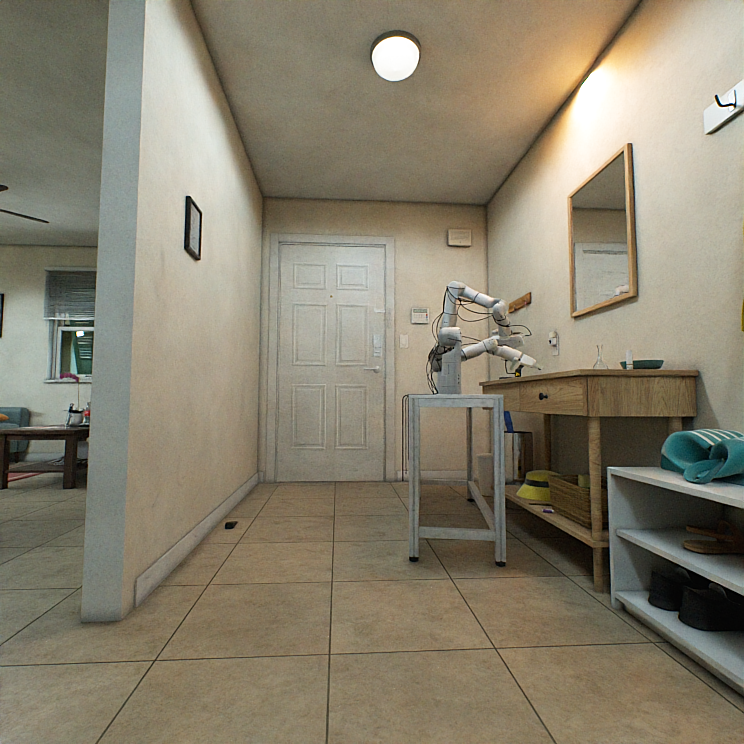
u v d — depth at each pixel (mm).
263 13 1919
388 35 2008
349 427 3570
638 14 1870
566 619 1323
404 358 3645
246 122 2672
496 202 3545
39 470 3238
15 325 4740
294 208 3665
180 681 1025
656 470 1371
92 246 4843
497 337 2594
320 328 3607
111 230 1379
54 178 3357
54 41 2073
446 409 3641
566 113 2459
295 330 3598
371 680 1031
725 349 1437
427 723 894
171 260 1674
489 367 3678
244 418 3005
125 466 1335
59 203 3785
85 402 4737
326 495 3042
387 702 956
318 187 3484
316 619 1318
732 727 886
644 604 1302
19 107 2543
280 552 1898
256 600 1441
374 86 2362
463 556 1857
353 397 3588
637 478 1290
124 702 953
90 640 1198
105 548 1315
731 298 1416
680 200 1632
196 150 1955
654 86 1772
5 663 1092
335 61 2189
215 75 2242
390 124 2686
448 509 2662
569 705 949
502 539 1747
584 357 2260
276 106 2526
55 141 2876
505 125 2692
